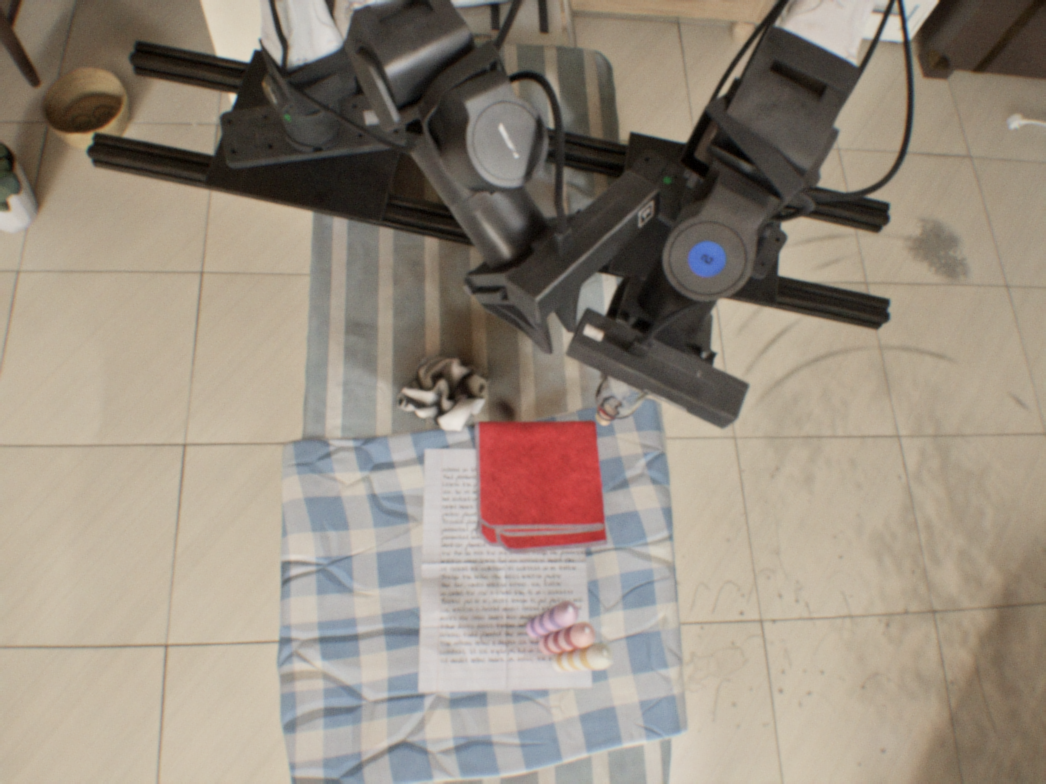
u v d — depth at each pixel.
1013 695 1.769
